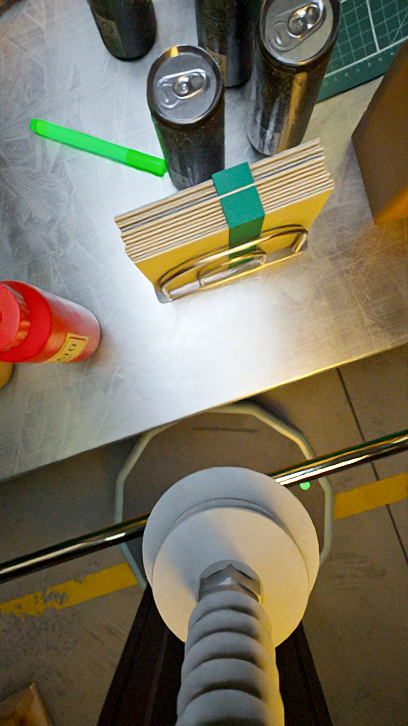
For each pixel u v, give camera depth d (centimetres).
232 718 6.1
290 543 9.8
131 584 136.6
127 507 110.9
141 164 41.3
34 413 43.4
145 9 38.2
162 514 11.2
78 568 137.7
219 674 6.7
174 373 42.5
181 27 42.0
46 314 30.5
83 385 43.1
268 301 41.8
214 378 42.2
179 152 33.2
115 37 39.5
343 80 40.8
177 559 9.9
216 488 11.0
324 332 41.5
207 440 109.4
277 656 64.3
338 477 132.1
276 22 29.3
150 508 110.5
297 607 9.9
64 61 42.8
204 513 9.9
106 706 54.6
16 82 43.1
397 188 35.3
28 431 43.5
